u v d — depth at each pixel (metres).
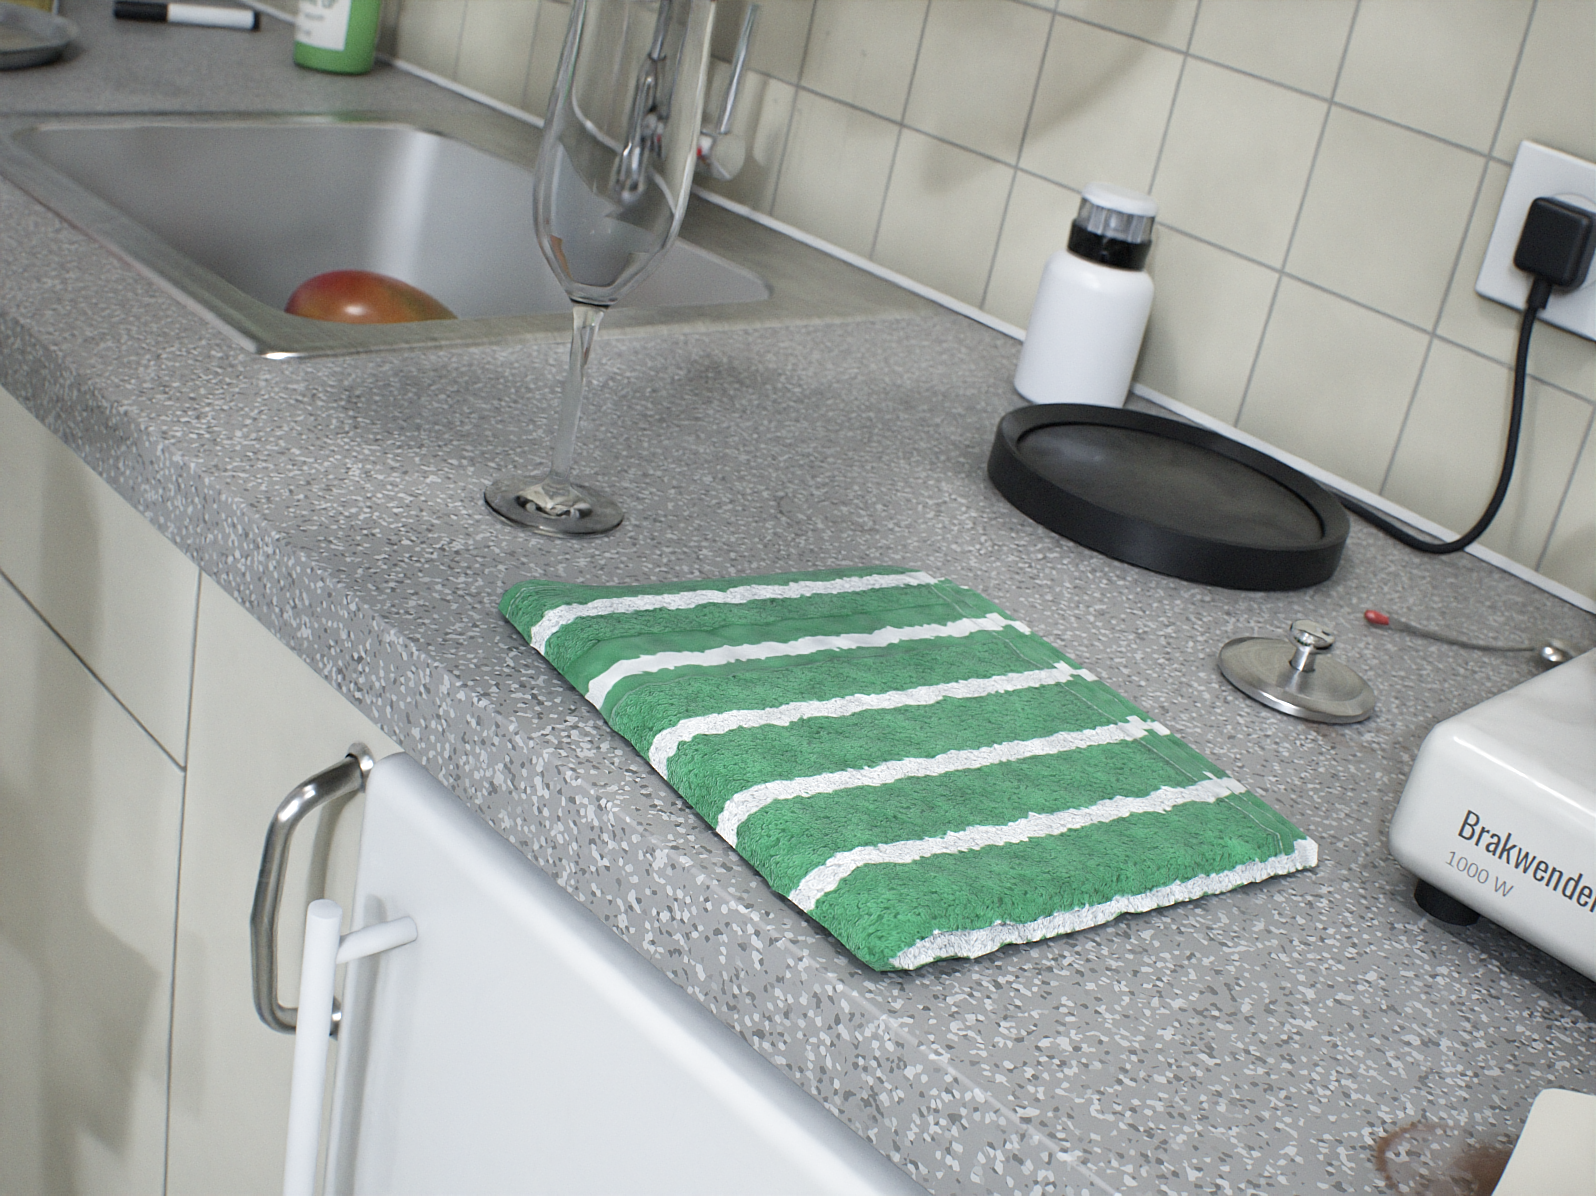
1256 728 0.707
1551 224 0.875
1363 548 0.935
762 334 1.054
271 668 0.781
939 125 1.186
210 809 0.844
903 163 1.212
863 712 0.615
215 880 0.852
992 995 0.510
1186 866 0.569
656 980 0.575
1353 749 0.708
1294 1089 0.495
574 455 0.820
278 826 0.715
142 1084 0.960
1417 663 0.805
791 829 0.539
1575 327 0.899
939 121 1.186
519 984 0.610
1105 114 1.095
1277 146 1.016
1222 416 1.069
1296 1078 0.500
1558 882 0.551
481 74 1.519
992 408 1.016
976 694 0.645
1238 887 0.592
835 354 1.048
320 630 0.668
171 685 0.855
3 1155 1.163
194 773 0.851
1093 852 0.561
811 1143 0.523
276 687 0.780
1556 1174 0.408
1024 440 0.926
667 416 0.892
